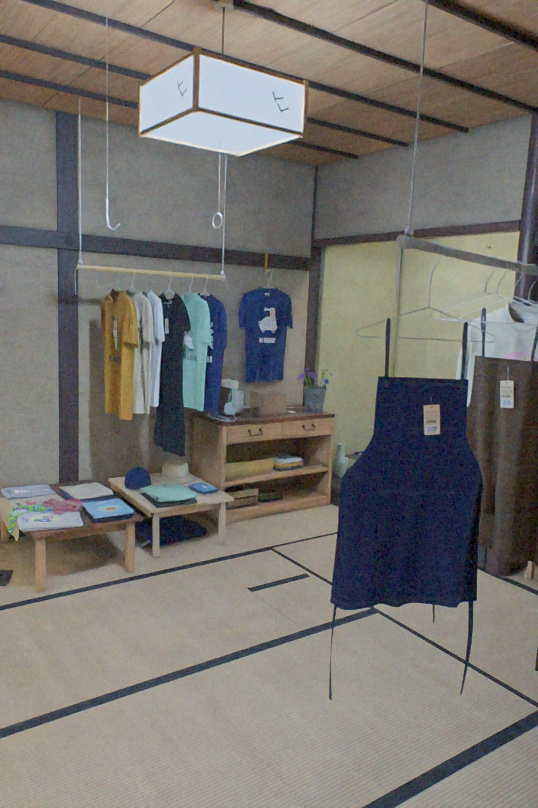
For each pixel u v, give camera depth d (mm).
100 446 4314
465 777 2144
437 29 2518
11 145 3740
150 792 2016
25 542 3978
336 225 4847
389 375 5704
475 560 1966
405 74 3008
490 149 3725
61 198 3934
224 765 2144
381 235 4450
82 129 3953
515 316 2162
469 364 2285
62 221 3957
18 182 3789
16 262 3845
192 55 2086
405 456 1858
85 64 2997
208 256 4542
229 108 2169
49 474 4145
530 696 2615
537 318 2062
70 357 4106
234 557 3882
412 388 1821
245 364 4884
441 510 1885
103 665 2689
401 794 2059
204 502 3928
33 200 3850
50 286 3977
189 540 4127
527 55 2734
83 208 4023
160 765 2132
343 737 2309
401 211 4306
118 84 3329
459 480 1871
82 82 3328
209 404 4085
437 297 5289
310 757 2200
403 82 3107
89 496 3781
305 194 4973
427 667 2786
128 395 3664
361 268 5331
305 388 4868
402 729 2369
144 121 2423
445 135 3981
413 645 2962
